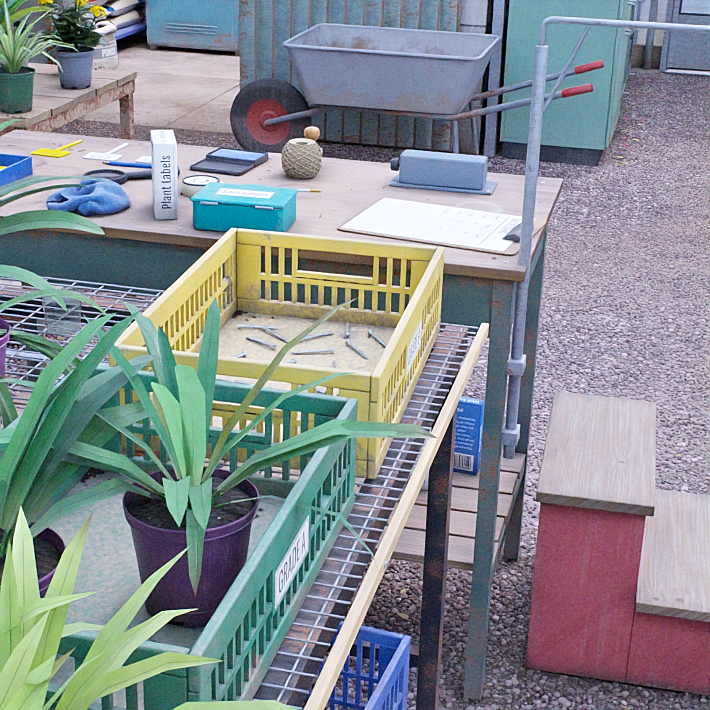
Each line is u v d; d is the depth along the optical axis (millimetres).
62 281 2377
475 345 1979
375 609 2751
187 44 8641
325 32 6139
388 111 5703
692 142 6721
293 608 1285
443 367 1920
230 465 1524
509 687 2521
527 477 3306
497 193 2553
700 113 7387
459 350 1972
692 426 3617
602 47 6012
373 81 5605
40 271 2380
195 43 8625
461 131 6326
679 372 3954
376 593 2804
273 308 2056
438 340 2023
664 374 3947
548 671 2571
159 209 2322
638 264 4898
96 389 1225
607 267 4845
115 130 6628
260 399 1480
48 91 3841
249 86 5999
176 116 6936
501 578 2876
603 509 2377
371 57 5534
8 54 3505
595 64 5876
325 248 2002
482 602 2395
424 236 2268
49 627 895
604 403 2756
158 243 2302
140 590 917
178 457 1239
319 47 5558
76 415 1209
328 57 5584
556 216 5446
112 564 1379
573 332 4243
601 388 3827
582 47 6034
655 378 3917
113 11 8518
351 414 1436
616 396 3784
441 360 1949
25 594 941
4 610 886
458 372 2036
